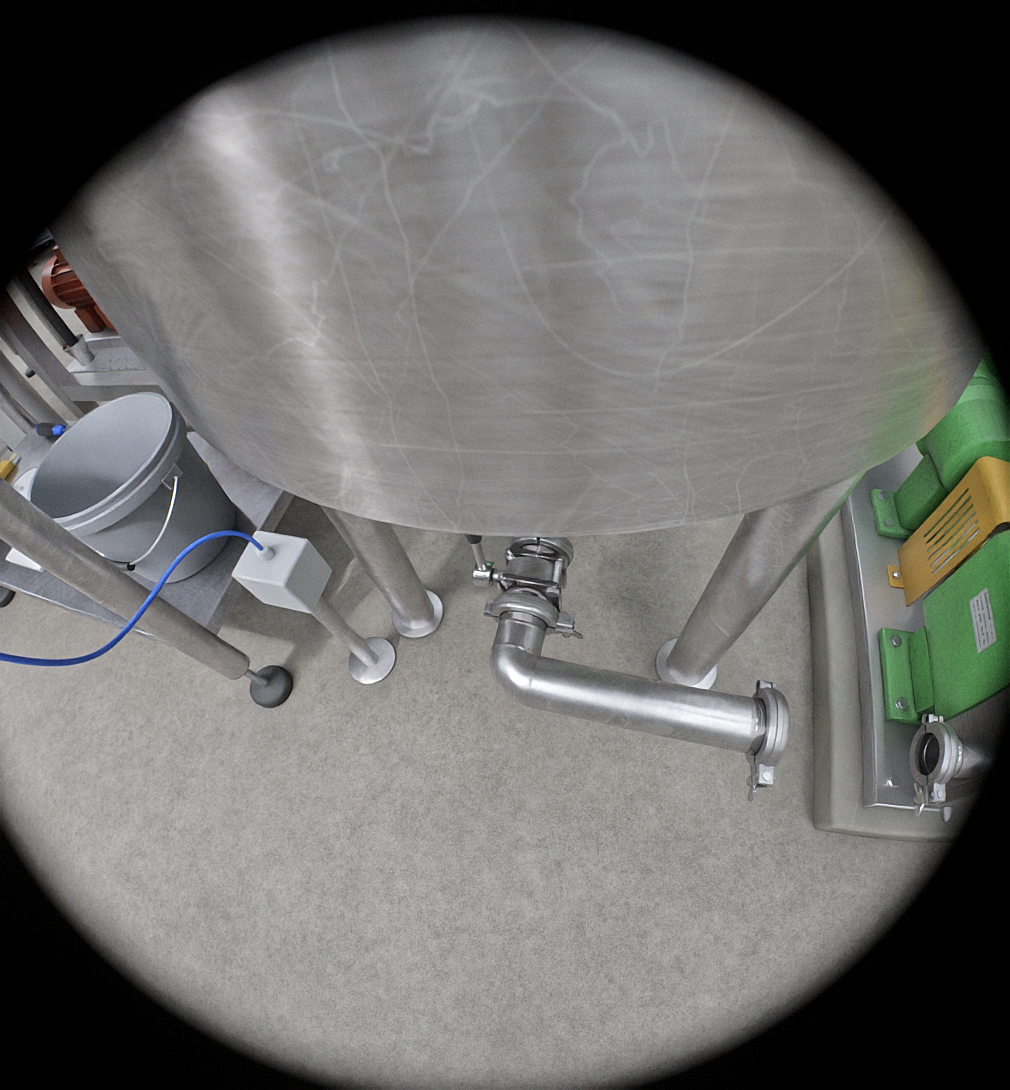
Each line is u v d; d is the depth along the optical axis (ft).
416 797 2.159
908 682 1.765
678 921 1.752
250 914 1.967
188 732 2.474
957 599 1.525
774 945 1.637
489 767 2.185
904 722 1.717
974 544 1.539
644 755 2.113
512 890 1.907
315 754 2.326
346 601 2.767
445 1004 1.707
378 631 2.635
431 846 2.041
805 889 1.723
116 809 2.290
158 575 2.108
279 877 2.042
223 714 2.503
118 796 2.327
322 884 2.008
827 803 1.755
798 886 1.735
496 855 1.987
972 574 1.453
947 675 1.510
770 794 1.941
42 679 2.790
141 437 2.165
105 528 1.738
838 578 2.197
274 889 2.016
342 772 2.263
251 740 2.407
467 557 2.805
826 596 2.168
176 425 1.859
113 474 2.181
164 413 2.024
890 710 1.729
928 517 1.880
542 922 1.827
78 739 2.533
